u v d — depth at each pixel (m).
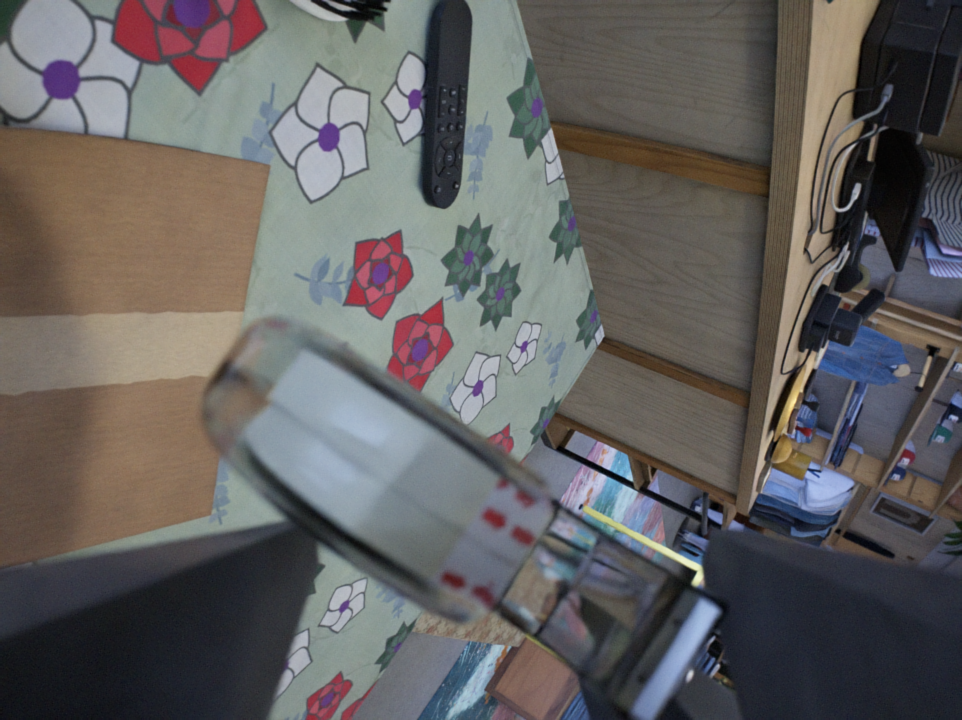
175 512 0.480
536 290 0.804
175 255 0.407
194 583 0.075
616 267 1.200
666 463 1.832
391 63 0.494
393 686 2.545
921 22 0.813
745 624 0.096
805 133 0.716
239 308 0.462
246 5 0.384
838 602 0.068
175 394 0.444
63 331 0.364
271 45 0.409
